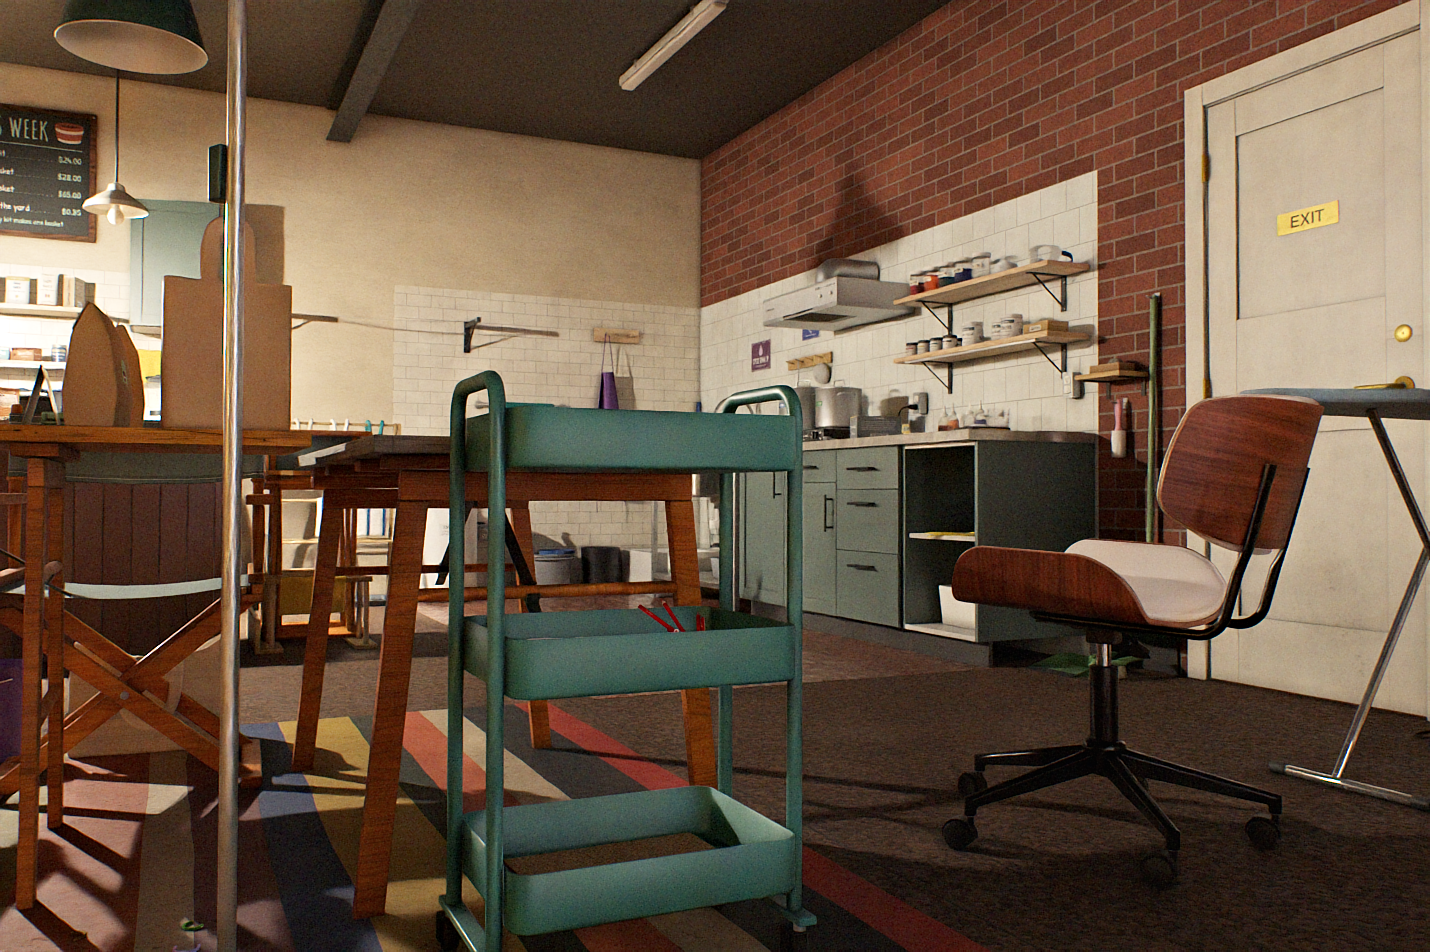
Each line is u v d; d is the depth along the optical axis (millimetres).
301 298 6867
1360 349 3528
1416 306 3370
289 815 2305
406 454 1766
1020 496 4376
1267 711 3452
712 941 1663
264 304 2000
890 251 5862
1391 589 3429
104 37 2317
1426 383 3323
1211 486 1898
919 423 5180
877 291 5571
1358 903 1827
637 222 7799
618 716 3342
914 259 5670
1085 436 4519
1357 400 2391
